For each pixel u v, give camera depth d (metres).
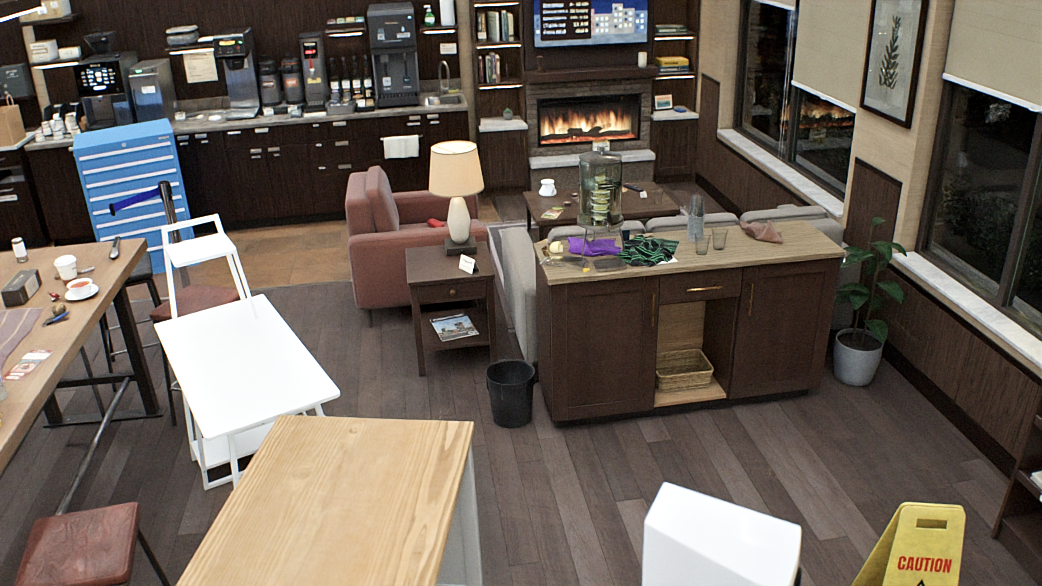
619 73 6.535
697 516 1.661
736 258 3.579
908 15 3.778
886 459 3.562
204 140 6.000
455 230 4.335
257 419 2.712
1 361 2.762
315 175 6.272
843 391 4.079
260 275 5.603
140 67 5.884
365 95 6.494
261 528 2.009
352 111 6.130
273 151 6.131
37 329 2.991
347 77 6.593
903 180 4.021
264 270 5.680
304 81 6.266
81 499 3.438
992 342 3.433
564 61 6.577
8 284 3.203
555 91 6.657
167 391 3.873
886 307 4.290
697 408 3.974
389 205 4.727
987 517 3.172
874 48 4.116
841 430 3.778
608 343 3.654
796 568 1.608
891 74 3.992
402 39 5.982
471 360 4.482
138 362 3.889
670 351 4.192
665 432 3.823
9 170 6.402
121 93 5.818
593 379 3.728
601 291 3.520
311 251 5.969
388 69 6.260
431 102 6.542
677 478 3.513
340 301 5.195
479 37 6.441
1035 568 2.828
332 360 4.519
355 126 6.155
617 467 3.597
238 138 6.039
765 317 3.737
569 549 3.141
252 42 6.221
